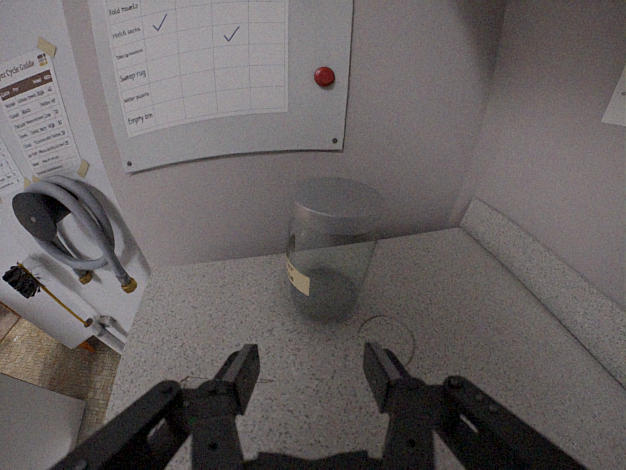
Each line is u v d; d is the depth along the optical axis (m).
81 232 0.245
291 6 0.130
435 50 0.185
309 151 0.257
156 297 0.202
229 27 0.132
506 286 0.224
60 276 0.274
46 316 0.419
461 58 0.193
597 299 0.101
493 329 0.169
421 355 0.160
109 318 0.392
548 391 0.088
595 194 0.109
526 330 0.155
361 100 0.226
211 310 0.199
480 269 0.260
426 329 0.184
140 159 0.190
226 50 0.148
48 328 0.426
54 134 0.140
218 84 0.170
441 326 0.185
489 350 0.148
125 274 0.278
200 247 0.305
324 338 0.182
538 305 0.182
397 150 0.284
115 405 0.091
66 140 0.155
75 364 0.565
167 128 0.181
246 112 0.199
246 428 0.107
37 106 0.107
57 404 0.310
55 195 0.151
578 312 0.124
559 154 0.149
